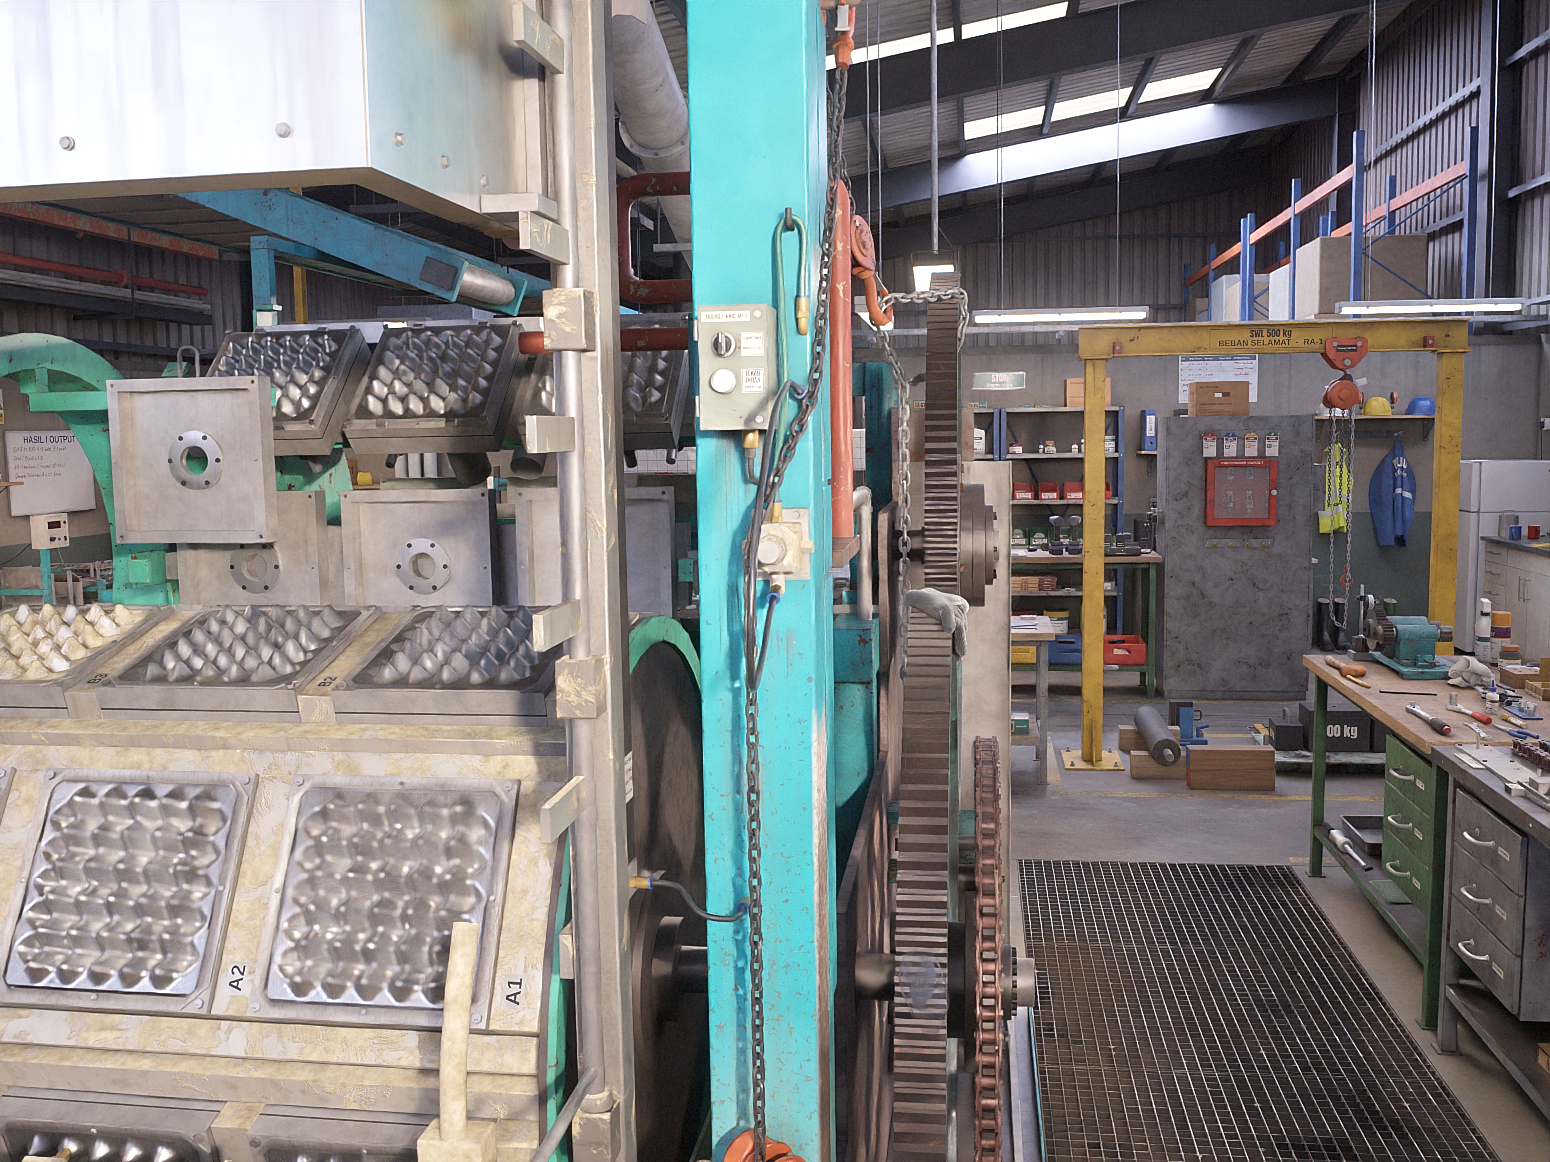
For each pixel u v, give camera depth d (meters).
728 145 1.687
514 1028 1.809
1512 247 11.474
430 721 2.100
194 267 12.290
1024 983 2.295
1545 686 4.346
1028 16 12.248
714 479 1.735
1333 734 6.902
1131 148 16.642
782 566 1.657
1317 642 10.735
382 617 2.402
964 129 16.025
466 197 1.416
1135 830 5.951
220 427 2.844
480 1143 1.607
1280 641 8.645
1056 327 10.730
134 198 5.385
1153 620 8.781
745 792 1.774
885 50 12.499
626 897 1.748
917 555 3.385
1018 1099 3.331
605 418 1.652
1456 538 6.772
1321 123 17.896
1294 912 4.917
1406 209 14.438
